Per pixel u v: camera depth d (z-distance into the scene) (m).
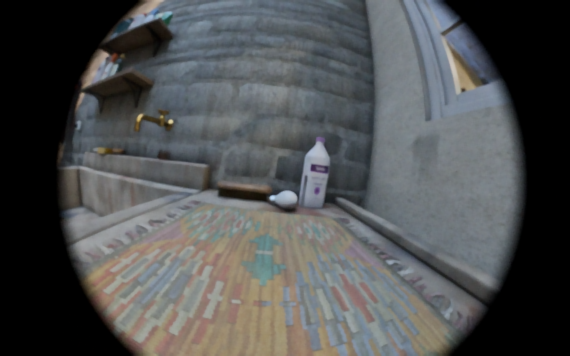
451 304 0.072
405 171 0.413
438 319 0.062
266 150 0.574
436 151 0.290
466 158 0.197
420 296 0.100
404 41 0.334
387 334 0.067
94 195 0.368
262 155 0.572
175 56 0.460
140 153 0.498
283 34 0.515
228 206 0.368
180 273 0.110
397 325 0.073
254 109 0.548
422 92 0.318
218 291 0.105
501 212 0.103
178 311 0.069
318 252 0.210
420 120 0.343
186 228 0.204
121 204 0.405
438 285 0.112
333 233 0.291
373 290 0.125
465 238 0.176
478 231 0.148
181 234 0.182
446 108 0.262
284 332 0.077
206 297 0.094
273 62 0.530
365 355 0.053
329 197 0.620
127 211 0.187
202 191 0.509
